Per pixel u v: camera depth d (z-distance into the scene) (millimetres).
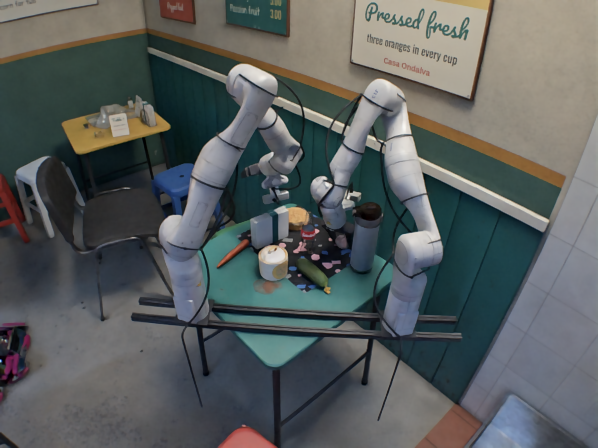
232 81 880
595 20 810
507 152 1140
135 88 3039
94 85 2809
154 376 1793
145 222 2005
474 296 1421
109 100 2943
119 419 1600
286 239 1518
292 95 1831
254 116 892
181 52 2546
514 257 1234
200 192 929
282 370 1853
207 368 1795
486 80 1107
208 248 1465
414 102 1338
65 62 2585
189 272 1039
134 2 2702
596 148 925
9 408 1573
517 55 1005
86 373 1776
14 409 1573
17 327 1963
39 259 2426
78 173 3042
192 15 2241
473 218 1310
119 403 1664
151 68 3026
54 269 2357
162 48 2759
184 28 2400
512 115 1085
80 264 2407
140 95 3095
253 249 1466
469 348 1527
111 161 3192
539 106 1012
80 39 2580
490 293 1359
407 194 995
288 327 1151
